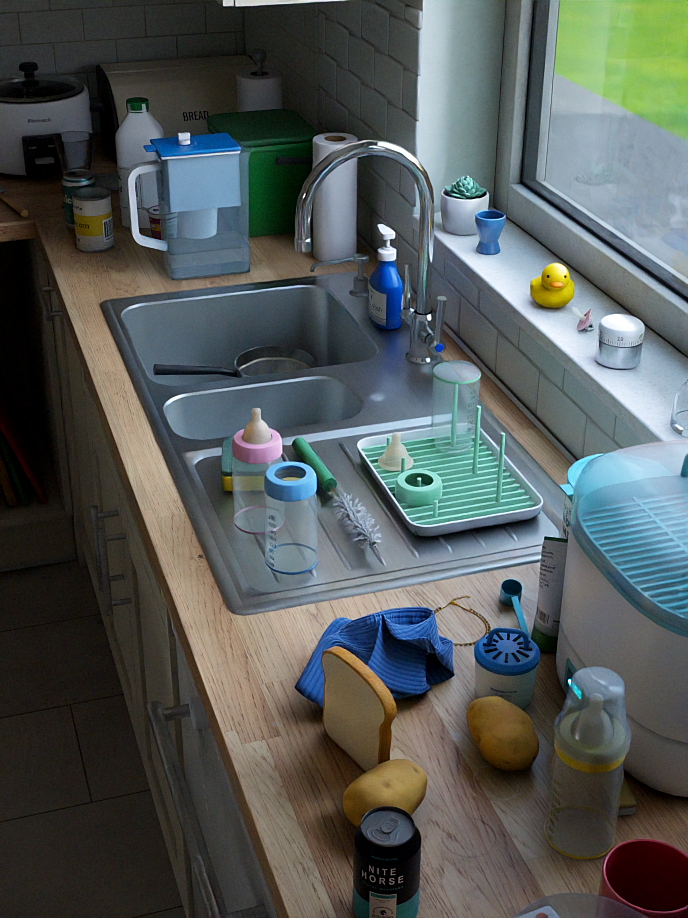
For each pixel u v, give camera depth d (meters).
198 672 1.481
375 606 1.586
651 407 1.732
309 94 2.875
